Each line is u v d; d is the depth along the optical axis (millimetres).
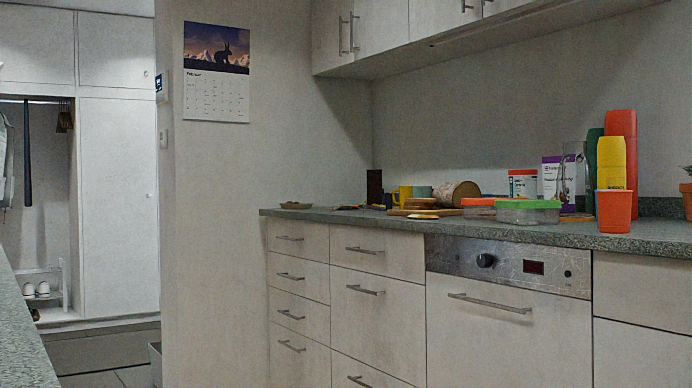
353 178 3246
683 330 1221
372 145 3300
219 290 2915
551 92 2268
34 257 5028
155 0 3035
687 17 1830
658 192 1921
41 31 4539
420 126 2941
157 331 4602
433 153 2862
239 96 2942
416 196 2575
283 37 3053
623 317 1334
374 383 2188
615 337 1352
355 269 2281
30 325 564
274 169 3038
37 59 4529
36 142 5026
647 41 1941
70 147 4972
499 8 1980
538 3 1876
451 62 2739
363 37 2674
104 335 4504
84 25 4675
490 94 2537
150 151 4912
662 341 1259
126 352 4039
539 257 1530
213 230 2899
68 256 5146
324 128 3163
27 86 4500
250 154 2979
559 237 1437
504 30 2211
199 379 2875
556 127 2252
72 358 3919
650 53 1933
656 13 1913
